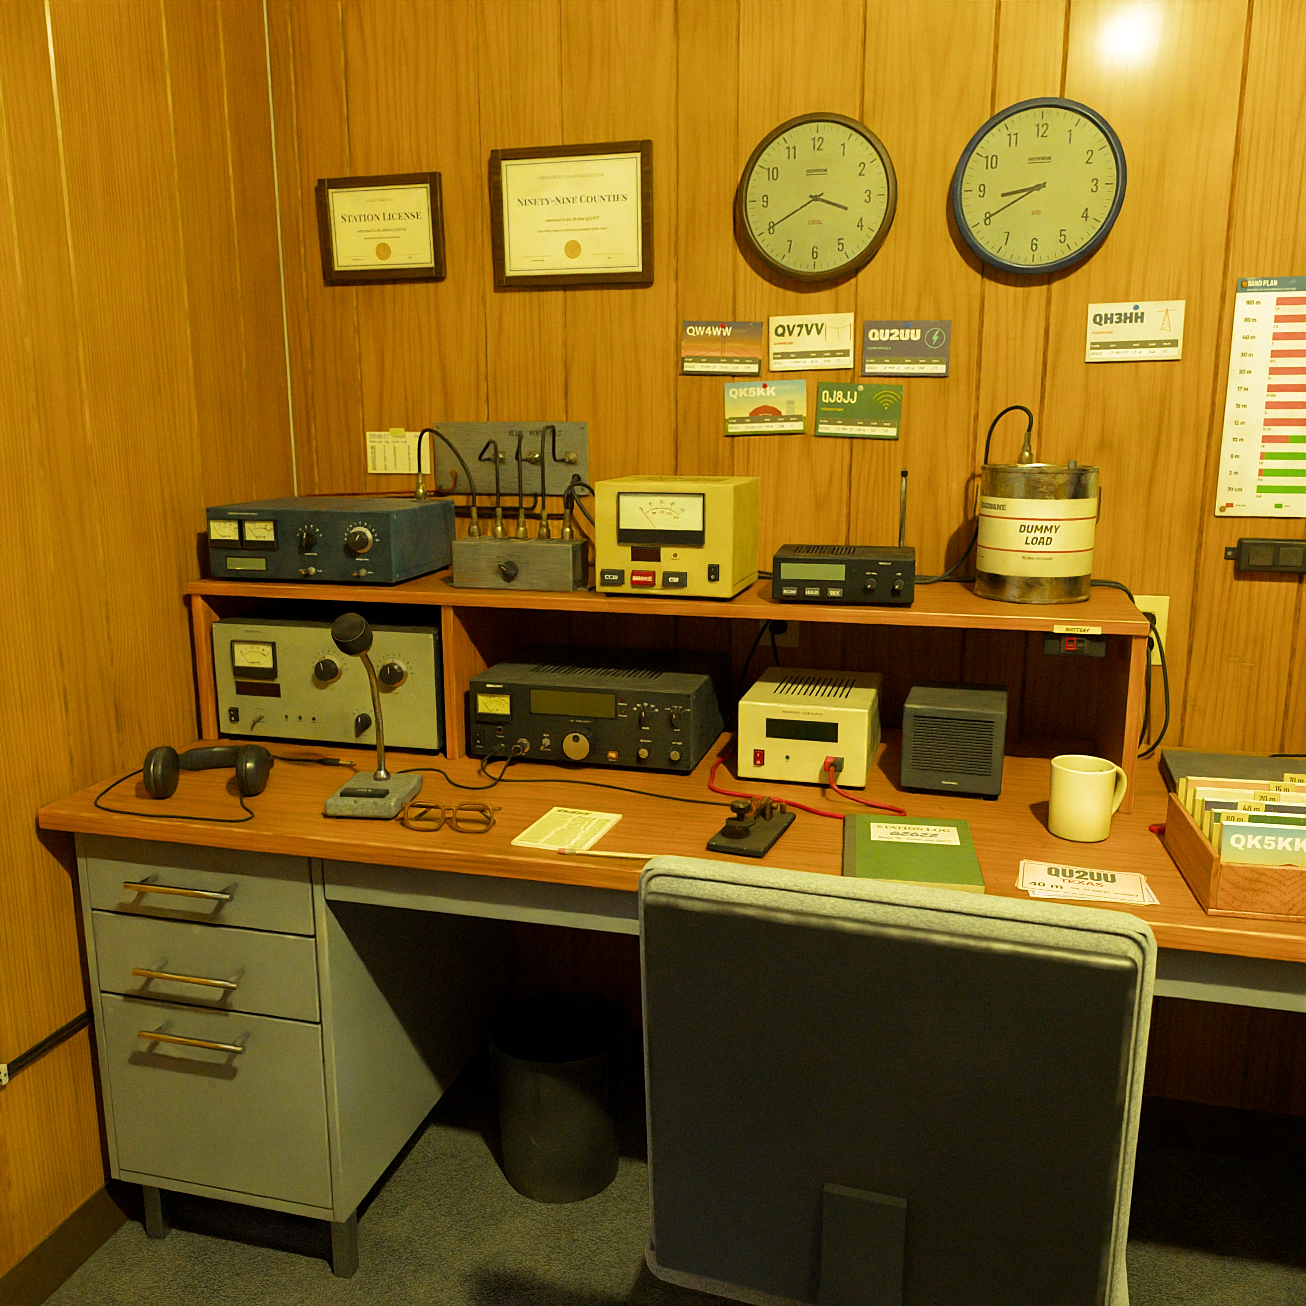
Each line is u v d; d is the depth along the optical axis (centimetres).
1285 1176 198.9
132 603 183.0
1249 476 181.9
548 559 179.0
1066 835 149.8
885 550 171.4
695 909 99.0
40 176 160.6
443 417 215.3
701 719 179.9
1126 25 174.7
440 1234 185.4
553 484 211.4
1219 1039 201.2
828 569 164.8
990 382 189.6
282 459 221.2
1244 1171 200.3
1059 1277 97.4
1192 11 172.2
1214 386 181.6
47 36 160.6
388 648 184.3
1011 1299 99.6
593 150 195.7
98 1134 181.6
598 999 206.2
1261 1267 177.9
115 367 176.7
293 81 210.2
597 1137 191.6
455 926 202.0
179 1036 164.5
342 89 207.9
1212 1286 174.1
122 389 178.4
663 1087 105.3
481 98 201.8
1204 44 172.6
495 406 212.3
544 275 202.8
